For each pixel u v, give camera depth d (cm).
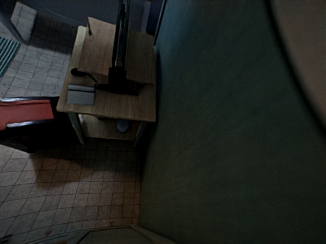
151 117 122.0
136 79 117.1
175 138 83.0
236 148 40.8
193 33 76.0
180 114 79.9
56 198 146.2
